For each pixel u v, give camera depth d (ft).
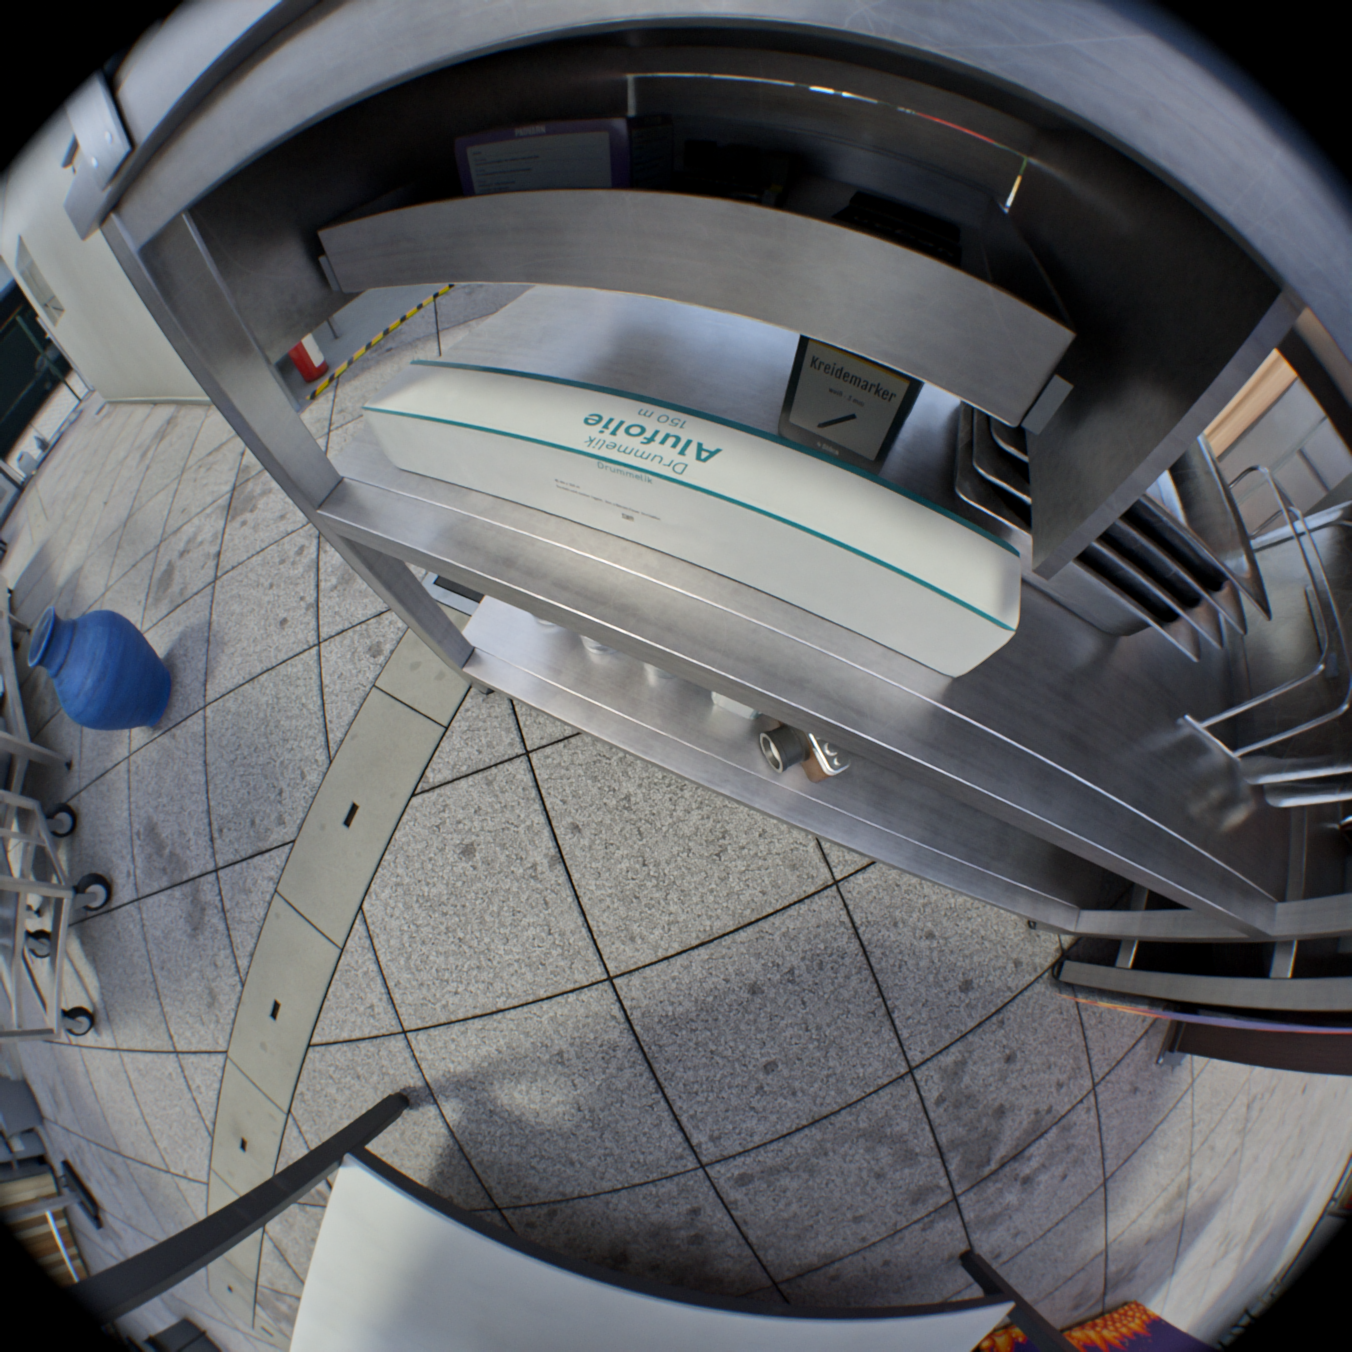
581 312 1.395
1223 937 0.899
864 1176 1.765
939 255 0.727
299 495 1.018
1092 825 0.828
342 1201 1.054
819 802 2.084
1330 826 0.754
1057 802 0.848
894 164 0.845
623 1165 1.823
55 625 1.414
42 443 5.179
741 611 0.975
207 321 0.476
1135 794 0.850
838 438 1.062
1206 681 0.967
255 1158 1.480
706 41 0.499
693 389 1.221
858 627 0.944
